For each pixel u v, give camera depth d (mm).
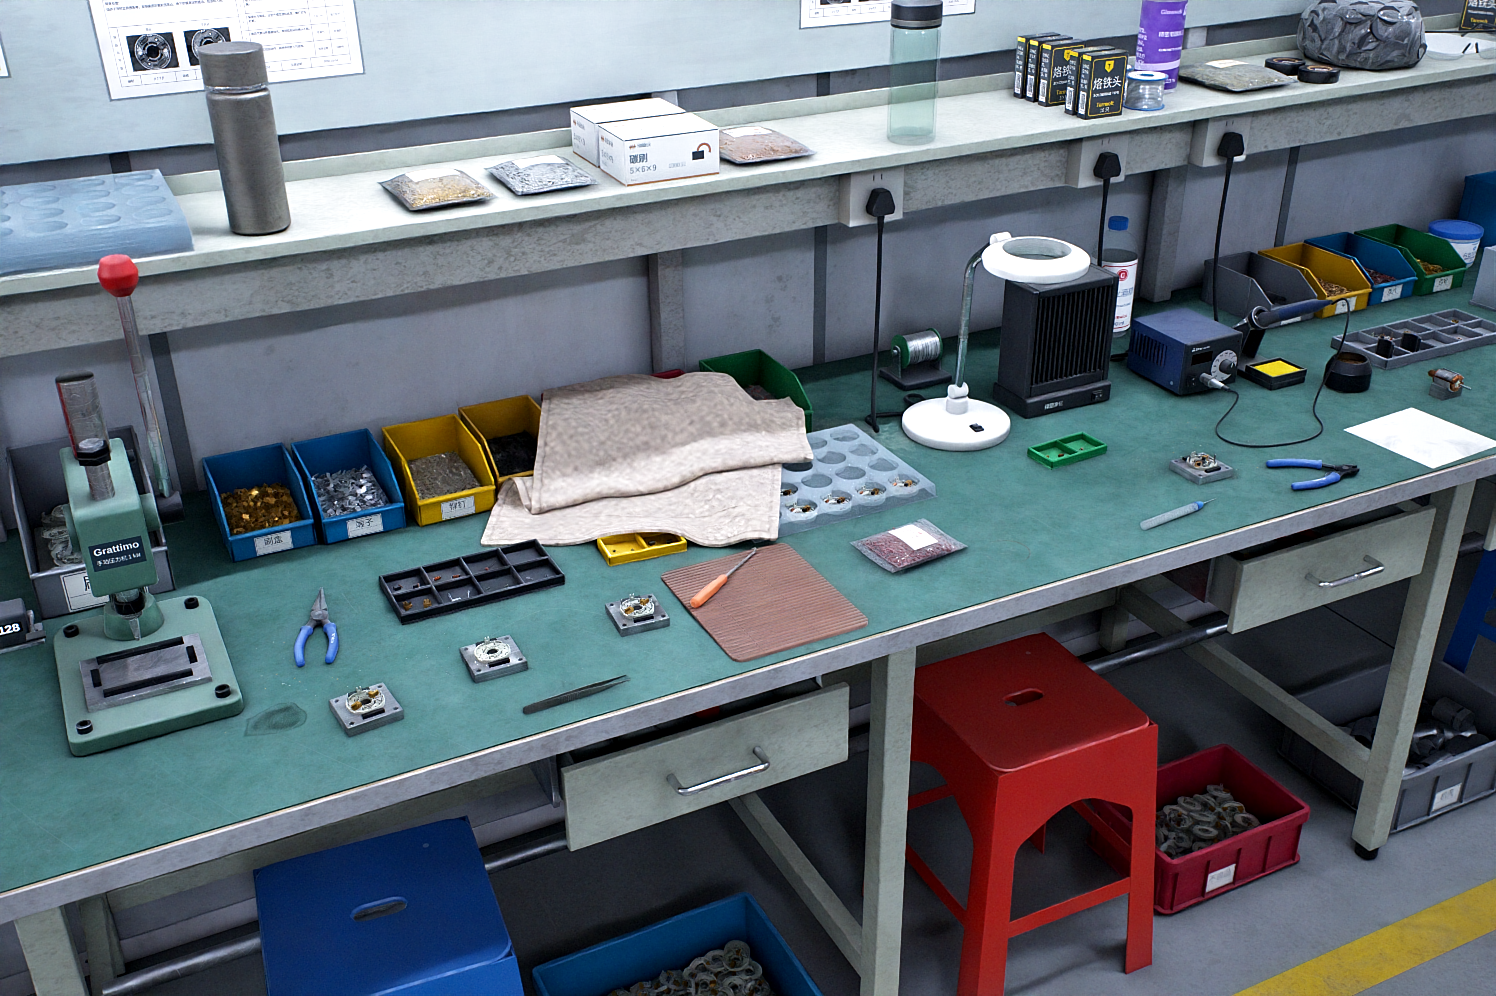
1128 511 1958
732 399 2128
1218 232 2352
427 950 1716
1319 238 2736
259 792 1459
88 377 1550
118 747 1527
